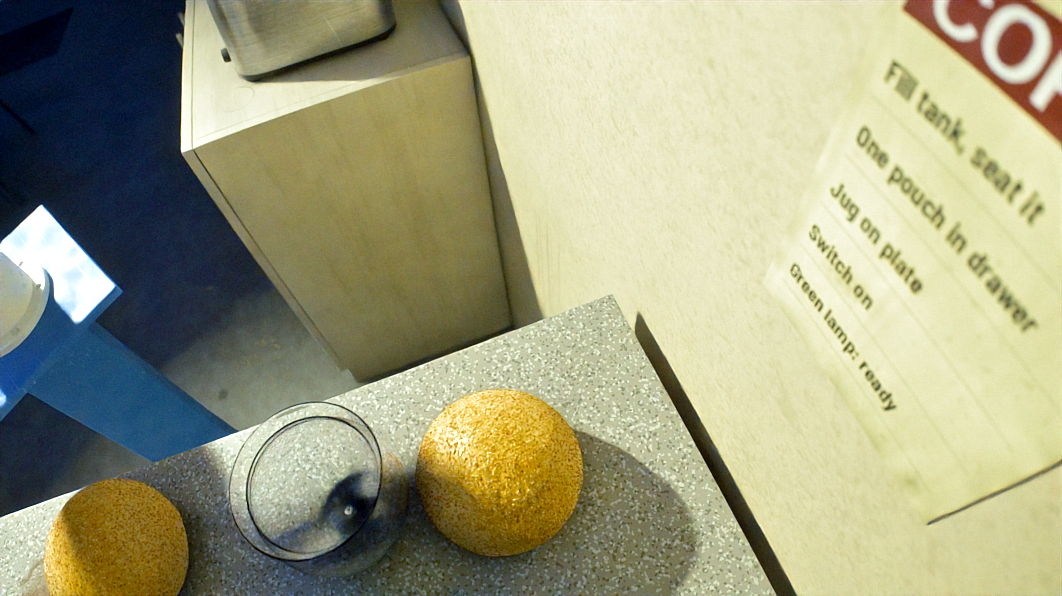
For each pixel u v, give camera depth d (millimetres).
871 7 185
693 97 324
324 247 1053
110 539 366
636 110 401
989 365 186
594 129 491
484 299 1409
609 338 519
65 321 511
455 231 1166
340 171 929
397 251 1145
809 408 320
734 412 421
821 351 288
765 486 409
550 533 401
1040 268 155
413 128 919
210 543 430
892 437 252
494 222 1192
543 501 391
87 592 348
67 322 511
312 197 947
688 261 409
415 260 1189
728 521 432
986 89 153
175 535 402
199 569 418
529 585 413
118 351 630
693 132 339
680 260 422
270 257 1015
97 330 626
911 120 186
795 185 266
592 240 612
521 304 1278
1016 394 177
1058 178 140
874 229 223
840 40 205
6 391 471
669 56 331
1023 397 174
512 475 389
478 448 398
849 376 272
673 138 365
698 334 437
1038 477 177
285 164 871
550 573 417
